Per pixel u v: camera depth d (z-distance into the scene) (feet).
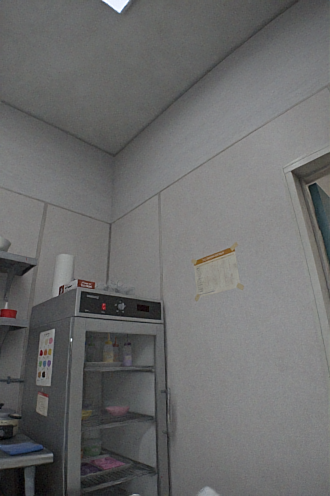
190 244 5.397
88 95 6.852
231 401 3.933
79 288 4.300
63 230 6.963
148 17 5.162
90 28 5.295
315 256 3.639
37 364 4.765
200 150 5.889
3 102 6.804
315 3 4.467
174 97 7.037
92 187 8.038
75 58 5.896
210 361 4.388
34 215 6.550
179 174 6.224
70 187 7.512
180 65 6.204
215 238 4.962
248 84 5.300
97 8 4.928
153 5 4.943
